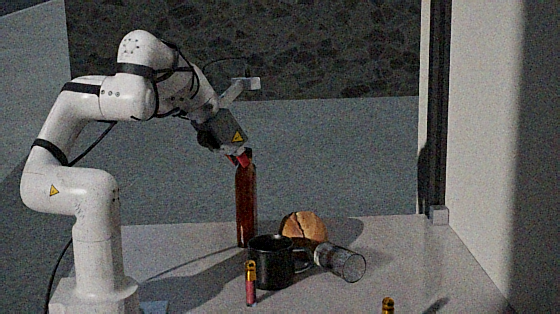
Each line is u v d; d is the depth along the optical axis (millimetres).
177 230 1852
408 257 1668
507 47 1416
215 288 1539
